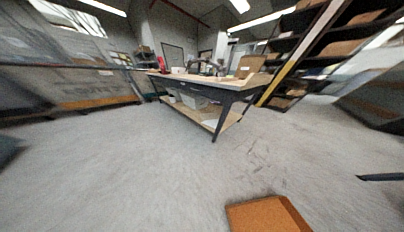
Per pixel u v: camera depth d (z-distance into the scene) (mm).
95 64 2244
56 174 570
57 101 1040
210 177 596
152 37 2639
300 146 903
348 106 1949
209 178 590
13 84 892
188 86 686
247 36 3985
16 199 457
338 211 471
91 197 477
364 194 547
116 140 862
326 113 1799
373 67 3059
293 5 1841
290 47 1605
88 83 1119
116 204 457
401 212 479
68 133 920
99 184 531
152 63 3590
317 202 501
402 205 507
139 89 1582
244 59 643
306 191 547
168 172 612
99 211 432
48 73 898
